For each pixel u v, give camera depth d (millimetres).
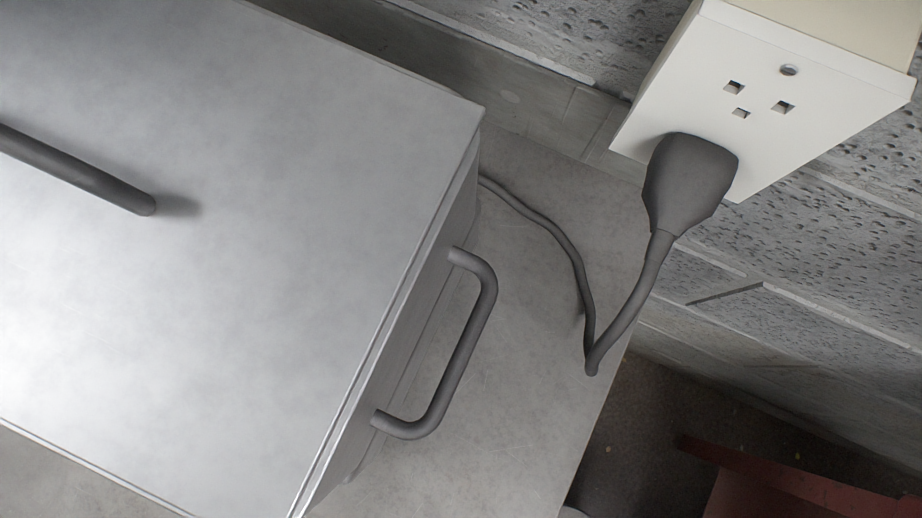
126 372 193
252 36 213
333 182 204
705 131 254
